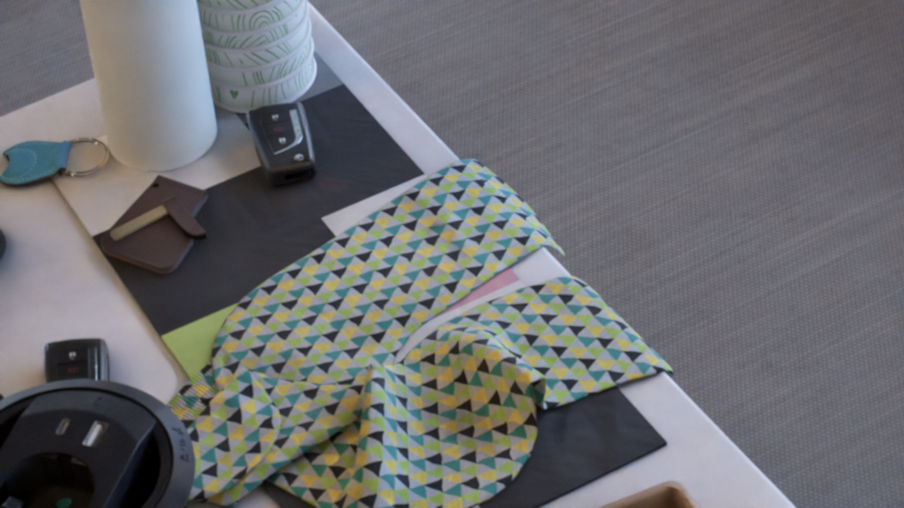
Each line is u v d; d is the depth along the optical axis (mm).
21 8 2887
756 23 2820
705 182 2605
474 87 2741
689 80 2741
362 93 1542
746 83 2734
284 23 1491
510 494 1274
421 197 1455
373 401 1292
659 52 2782
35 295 1404
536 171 2626
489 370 1316
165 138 1467
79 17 2868
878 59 2762
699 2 2854
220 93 1524
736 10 2840
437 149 1497
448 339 1351
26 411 1163
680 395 1330
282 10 1488
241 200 1461
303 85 1538
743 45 2788
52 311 1393
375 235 1430
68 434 1149
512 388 1305
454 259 1412
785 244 2526
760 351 2406
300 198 1461
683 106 2705
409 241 1425
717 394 2362
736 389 2366
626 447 1298
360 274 1405
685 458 1294
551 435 1306
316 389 1326
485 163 2638
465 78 2754
